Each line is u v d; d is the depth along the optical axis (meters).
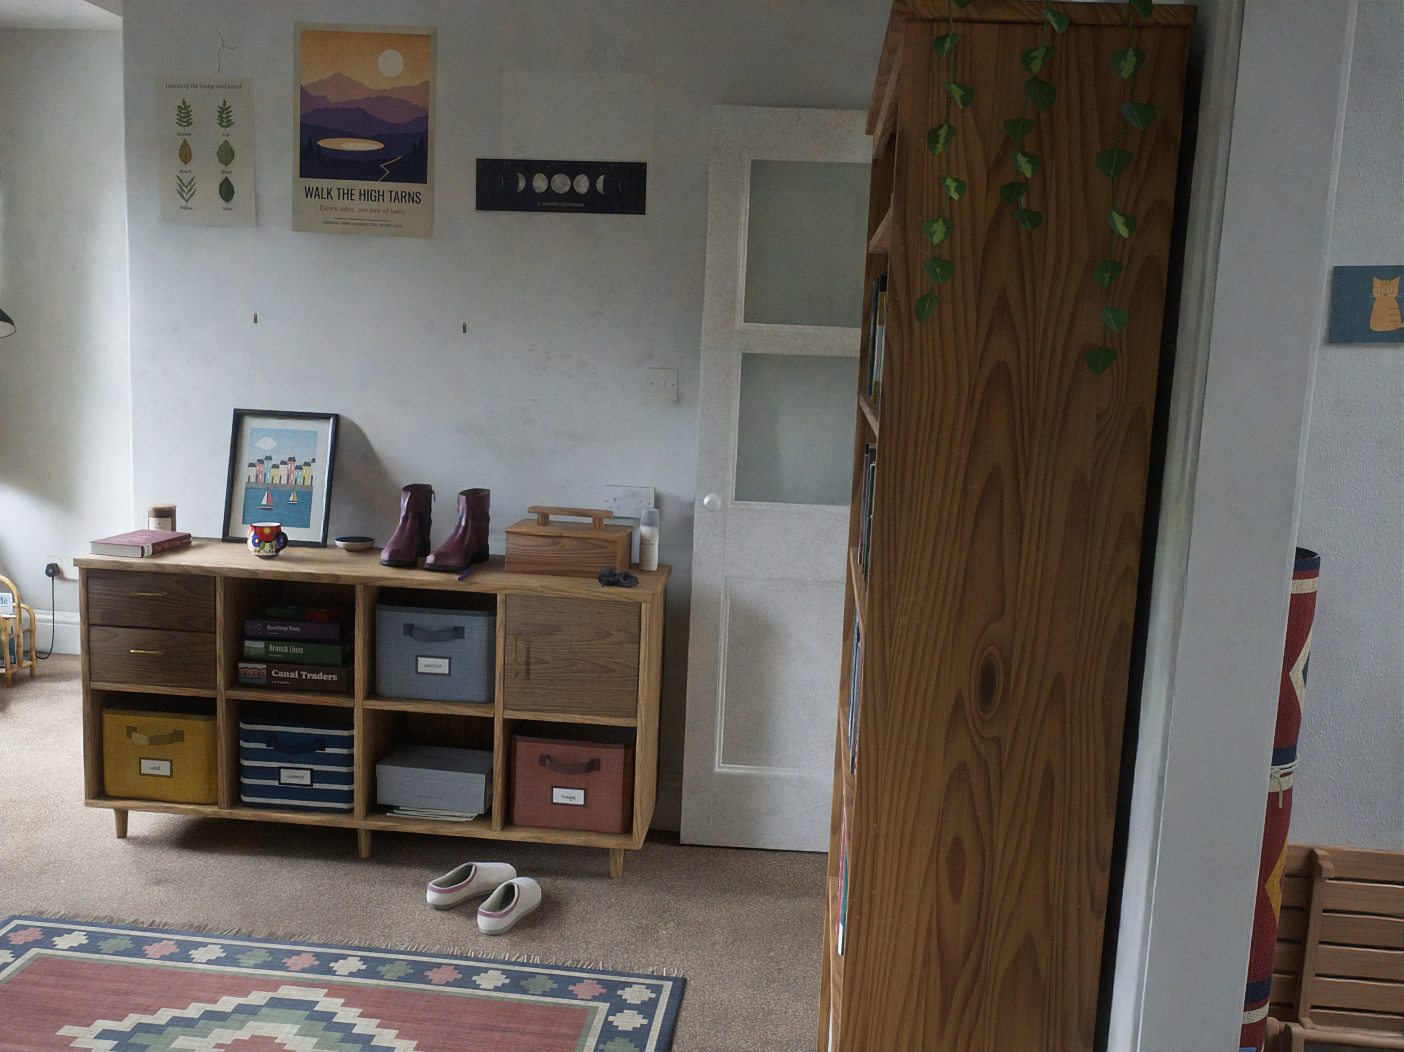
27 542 5.473
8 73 5.196
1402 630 1.925
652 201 3.651
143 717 3.574
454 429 3.793
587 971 3.020
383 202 3.715
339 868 3.527
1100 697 1.515
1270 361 1.368
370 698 3.505
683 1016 2.855
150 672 3.532
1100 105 1.422
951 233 1.455
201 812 3.575
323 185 3.723
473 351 3.756
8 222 5.283
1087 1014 1.572
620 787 3.496
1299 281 1.354
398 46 3.648
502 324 3.737
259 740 3.563
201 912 3.239
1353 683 1.942
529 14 3.607
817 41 3.551
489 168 3.675
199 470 3.879
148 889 3.351
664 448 3.747
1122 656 1.506
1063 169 1.435
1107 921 1.668
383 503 3.844
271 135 3.718
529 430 3.774
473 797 3.543
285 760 3.567
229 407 3.843
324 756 3.557
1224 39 1.345
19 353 5.358
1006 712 1.528
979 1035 1.588
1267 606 1.405
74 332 5.325
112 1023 2.717
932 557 1.509
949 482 1.495
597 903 3.386
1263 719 1.423
